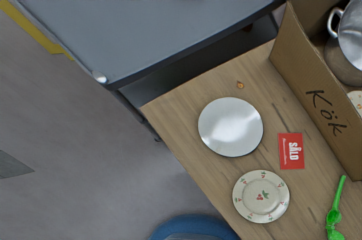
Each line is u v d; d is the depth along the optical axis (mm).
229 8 785
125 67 738
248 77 787
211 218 1569
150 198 1570
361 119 657
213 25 779
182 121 760
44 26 696
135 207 1555
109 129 1443
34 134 1376
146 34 742
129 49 736
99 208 1497
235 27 792
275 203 867
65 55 1370
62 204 1441
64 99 1381
